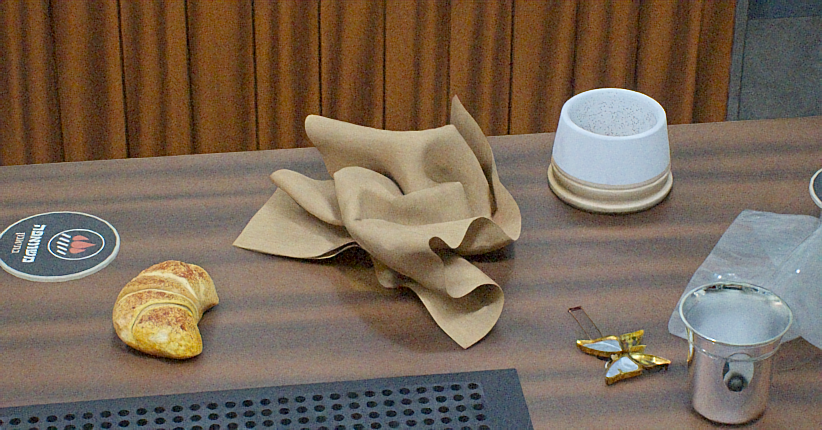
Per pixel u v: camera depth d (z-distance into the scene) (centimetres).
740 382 156.5
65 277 173.4
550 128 350.6
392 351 166.4
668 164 183.8
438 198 174.7
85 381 163.0
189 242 178.2
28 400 161.0
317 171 187.4
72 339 167.2
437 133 177.1
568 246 178.4
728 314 160.9
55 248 176.7
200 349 165.0
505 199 177.9
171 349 163.7
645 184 181.6
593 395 162.2
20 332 167.9
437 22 338.5
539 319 170.0
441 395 160.0
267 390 161.3
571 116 184.7
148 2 330.2
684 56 347.3
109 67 334.8
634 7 341.8
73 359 165.2
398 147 176.1
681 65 348.1
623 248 178.2
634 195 181.6
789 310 157.5
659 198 183.0
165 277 167.4
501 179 186.6
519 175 187.2
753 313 160.4
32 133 338.6
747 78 355.7
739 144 191.8
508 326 169.2
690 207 183.4
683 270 175.7
